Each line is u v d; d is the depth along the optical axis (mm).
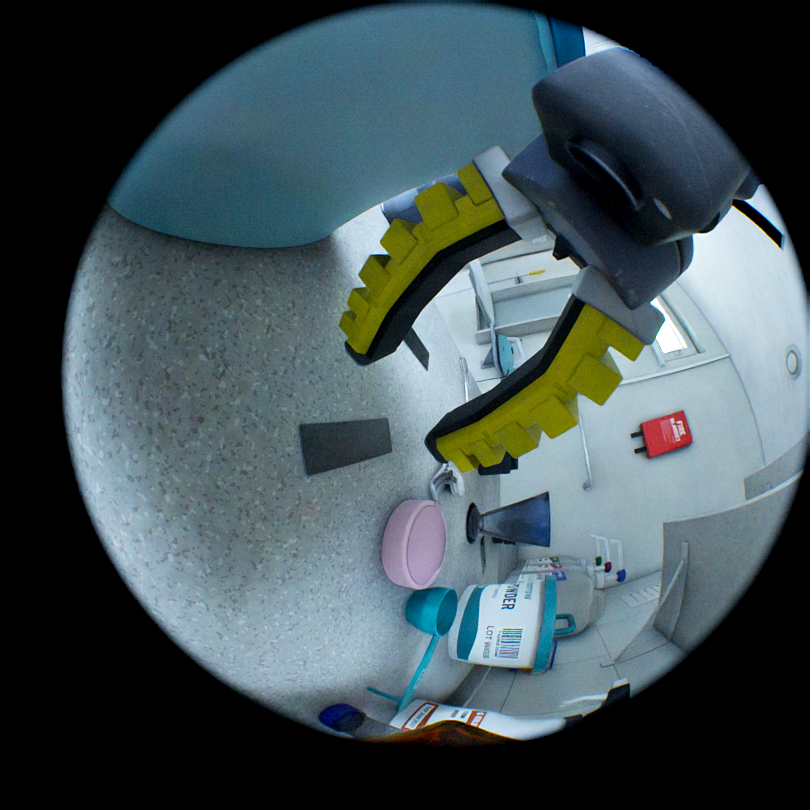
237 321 74
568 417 55
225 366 68
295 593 61
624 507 697
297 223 85
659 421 778
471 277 1222
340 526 104
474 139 72
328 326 129
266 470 76
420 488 192
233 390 70
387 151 66
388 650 84
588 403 1051
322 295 127
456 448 79
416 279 64
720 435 546
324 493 102
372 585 106
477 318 1635
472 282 1248
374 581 109
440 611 137
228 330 70
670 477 641
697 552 128
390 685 58
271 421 85
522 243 1916
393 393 184
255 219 64
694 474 565
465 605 190
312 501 94
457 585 213
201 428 53
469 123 60
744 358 502
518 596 184
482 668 170
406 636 107
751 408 430
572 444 980
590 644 182
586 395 51
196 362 55
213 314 63
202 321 58
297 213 78
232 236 63
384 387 174
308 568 75
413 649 104
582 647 183
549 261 1823
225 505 53
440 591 131
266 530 66
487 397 77
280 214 72
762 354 322
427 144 69
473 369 1486
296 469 91
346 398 135
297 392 102
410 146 67
